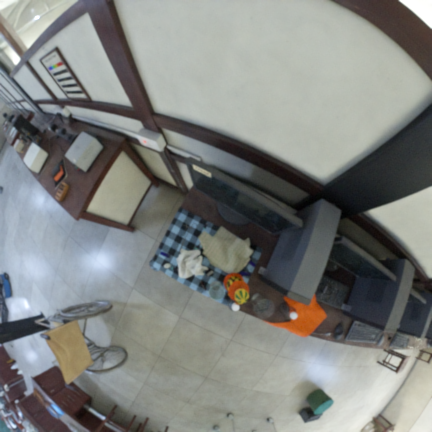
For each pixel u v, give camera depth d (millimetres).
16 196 1769
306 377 1333
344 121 288
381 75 124
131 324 1480
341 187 469
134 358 1388
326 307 741
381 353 1289
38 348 1196
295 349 1435
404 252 503
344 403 1088
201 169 516
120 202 1293
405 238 449
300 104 322
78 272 1570
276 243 812
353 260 552
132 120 756
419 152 164
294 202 807
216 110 482
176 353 1428
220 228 820
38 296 1447
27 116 1156
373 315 500
